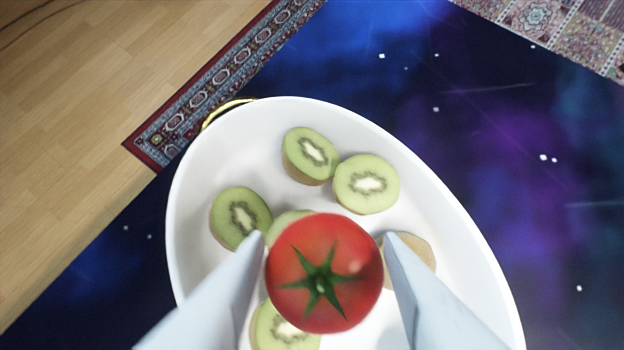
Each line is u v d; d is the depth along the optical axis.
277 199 0.338
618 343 0.304
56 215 1.178
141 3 1.517
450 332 0.100
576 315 0.313
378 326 0.294
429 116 0.392
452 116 0.391
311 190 0.340
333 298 0.153
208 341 0.100
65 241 1.144
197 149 0.303
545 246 0.336
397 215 0.328
